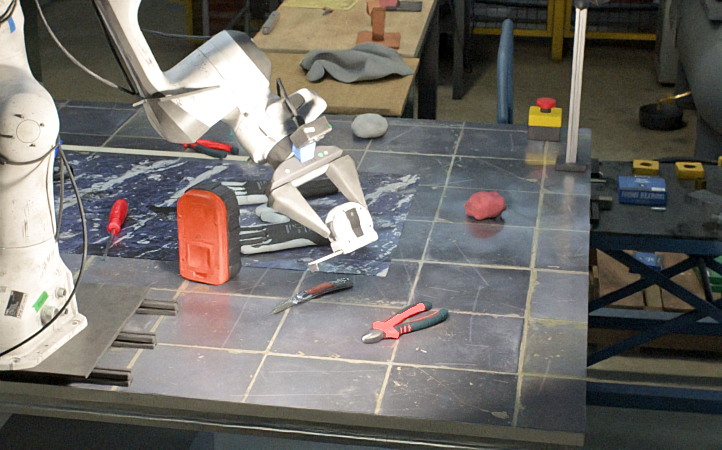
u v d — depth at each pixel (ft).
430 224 7.994
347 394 6.111
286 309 6.927
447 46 23.049
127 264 7.452
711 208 10.603
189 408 6.106
